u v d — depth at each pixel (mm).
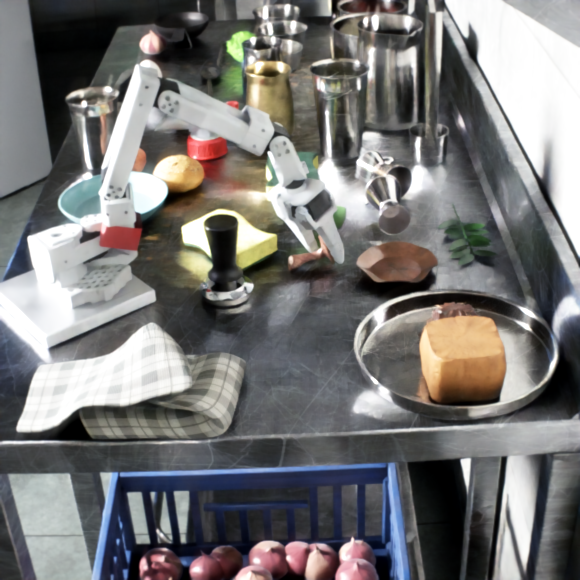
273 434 964
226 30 2055
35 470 981
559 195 1102
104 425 957
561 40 1047
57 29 4704
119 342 1106
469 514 1517
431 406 965
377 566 1466
